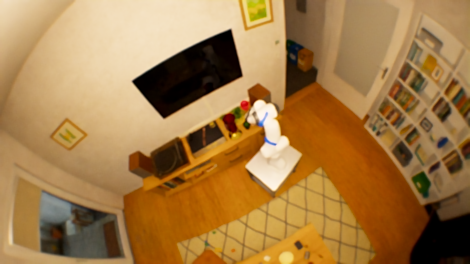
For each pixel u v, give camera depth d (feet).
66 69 2.446
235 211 6.029
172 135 6.084
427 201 2.555
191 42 3.851
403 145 4.534
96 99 3.523
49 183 3.225
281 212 5.509
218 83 5.045
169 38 3.496
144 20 2.856
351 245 3.745
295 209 5.416
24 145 2.398
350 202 4.803
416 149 3.446
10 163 1.507
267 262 3.542
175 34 3.490
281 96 7.391
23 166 2.122
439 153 2.110
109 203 6.233
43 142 3.002
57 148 3.536
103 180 5.943
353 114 6.941
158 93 4.296
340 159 5.970
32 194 2.146
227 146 5.587
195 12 3.275
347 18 4.352
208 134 5.613
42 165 3.141
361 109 6.320
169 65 3.855
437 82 1.780
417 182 3.320
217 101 5.883
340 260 3.562
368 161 5.406
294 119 7.798
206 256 4.772
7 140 1.560
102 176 5.731
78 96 3.113
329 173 5.812
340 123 6.917
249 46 4.711
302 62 9.193
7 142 1.546
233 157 6.306
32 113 2.253
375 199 4.380
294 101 8.410
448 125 1.651
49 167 3.497
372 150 5.586
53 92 2.507
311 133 7.112
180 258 5.164
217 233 5.596
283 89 7.041
